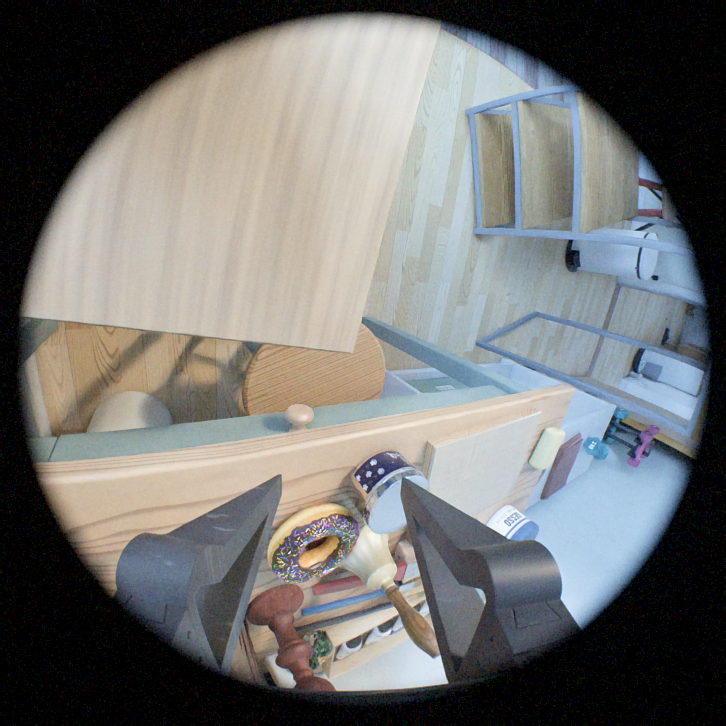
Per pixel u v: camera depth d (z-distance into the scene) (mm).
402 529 428
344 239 215
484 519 568
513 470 507
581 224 870
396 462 321
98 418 700
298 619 389
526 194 993
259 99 157
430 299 1275
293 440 291
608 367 2700
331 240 211
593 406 1269
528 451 555
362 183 207
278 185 181
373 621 458
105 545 218
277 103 163
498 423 435
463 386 1290
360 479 317
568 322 1515
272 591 333
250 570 98
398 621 520
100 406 765
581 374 2383
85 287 148
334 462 314
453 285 1313
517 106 869
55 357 696
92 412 790
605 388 2122
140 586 58
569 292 1838
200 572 66
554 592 65
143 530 233
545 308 1750
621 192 926
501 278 1456
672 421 826
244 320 200
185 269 172
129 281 159
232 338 200
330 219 205
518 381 1599
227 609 86
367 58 175
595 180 818
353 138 192
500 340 1625
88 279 148
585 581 761
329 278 220
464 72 977
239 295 193
